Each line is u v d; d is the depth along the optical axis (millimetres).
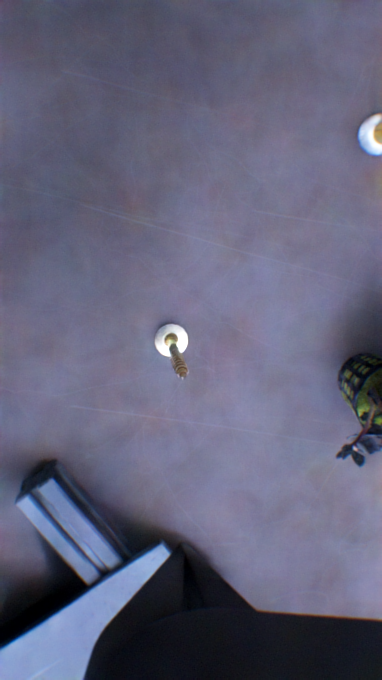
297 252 355
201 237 347
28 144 325
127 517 388
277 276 357
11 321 348
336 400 382
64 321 351
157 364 364
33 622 401
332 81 332
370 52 330
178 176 337
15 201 331
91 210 337
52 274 344
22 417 363
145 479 382
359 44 329
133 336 358
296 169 343
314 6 321
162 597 144
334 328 369
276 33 323
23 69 315
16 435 366
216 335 363
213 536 398
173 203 340
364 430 282
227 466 386
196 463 383
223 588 152
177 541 396
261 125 334
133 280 349
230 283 356
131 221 341
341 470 395
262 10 319
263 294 359
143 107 326
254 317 362
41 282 344
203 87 326
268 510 397
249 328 364
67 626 362
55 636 363
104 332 355
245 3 318
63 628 362
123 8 312
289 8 320
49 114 322
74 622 362
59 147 327
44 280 344
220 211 344
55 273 344
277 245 353
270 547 404
